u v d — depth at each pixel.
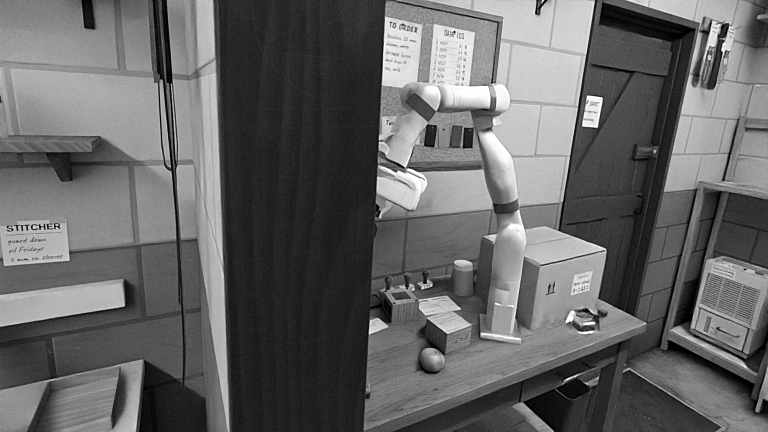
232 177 0.281
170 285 1.193
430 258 1.654
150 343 1.203
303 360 0.343
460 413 1.095
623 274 2.596
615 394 1.490
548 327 1.351
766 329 2.517
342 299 0.348
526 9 1.598
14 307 0.997
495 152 1.187
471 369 1.112
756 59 2.585
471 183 1.668
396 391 1.010
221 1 0.253
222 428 0.619
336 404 0.371
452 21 1.430
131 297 1.150
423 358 1.084
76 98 0.989
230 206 0.285
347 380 0.370
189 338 1.256
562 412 1.825
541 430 1.738
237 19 0.260
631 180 2.395
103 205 1.066
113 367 1.101
